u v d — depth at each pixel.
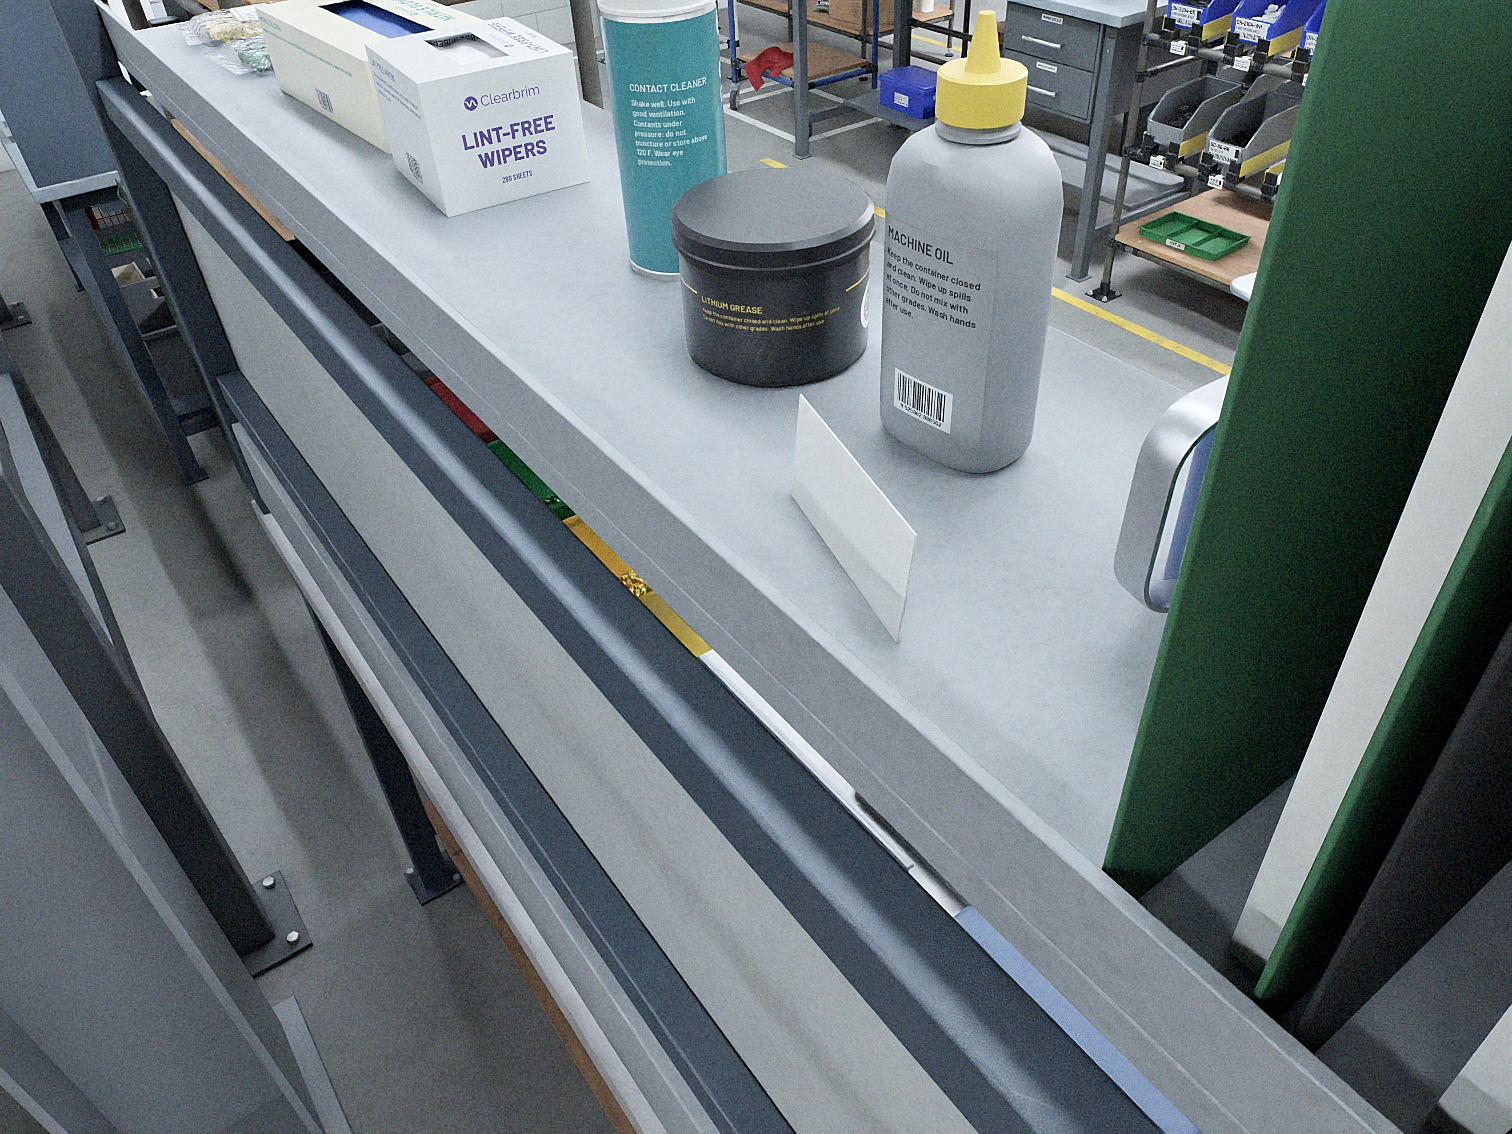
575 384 0.591
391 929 2.082
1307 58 2.991
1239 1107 0.284
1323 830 0.273
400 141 0.810
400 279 0.621
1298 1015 0.309
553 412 0.500
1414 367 0.255
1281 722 0.334
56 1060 1.518
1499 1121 0.266
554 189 0.804
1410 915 0.274
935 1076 0.363
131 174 1.246
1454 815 0.236
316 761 2.408
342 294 1.092
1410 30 0.182
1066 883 0.309
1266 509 0.246
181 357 3.177
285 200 0.785
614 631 0.486
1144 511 0.372
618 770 0.665
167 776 1.751
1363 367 0.238
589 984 0.869
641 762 0.616
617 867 0.778
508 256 0.720
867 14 5.780
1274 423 0.226
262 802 2.328
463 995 1.973
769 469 0.523
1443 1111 0.280
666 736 0.454
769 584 0.399
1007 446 0.501
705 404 0.570
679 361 0.605
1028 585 0.452
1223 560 0.246
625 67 0.608
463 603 0.846
